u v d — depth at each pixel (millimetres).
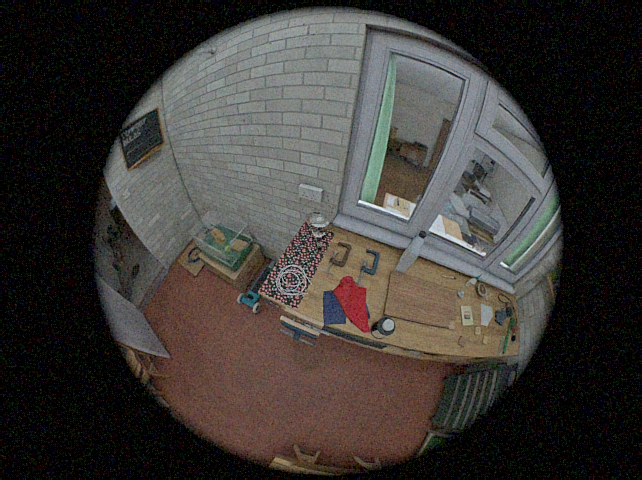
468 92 310
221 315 1427
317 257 975
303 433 756
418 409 893
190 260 1745
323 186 953
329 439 721
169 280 1518
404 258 863
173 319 1232
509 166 421
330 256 988
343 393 1085
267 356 1255
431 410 847
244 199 1310
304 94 578
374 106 569
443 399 833
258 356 1239
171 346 1020
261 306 1570
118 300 655
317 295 829
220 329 1330
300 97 595
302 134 750
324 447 643
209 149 1009
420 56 291
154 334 989
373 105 567
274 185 1080
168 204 1400
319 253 992
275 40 337
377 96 527
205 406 711
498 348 560
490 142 413
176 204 1528
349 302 813
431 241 995
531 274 613
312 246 1021
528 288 662
